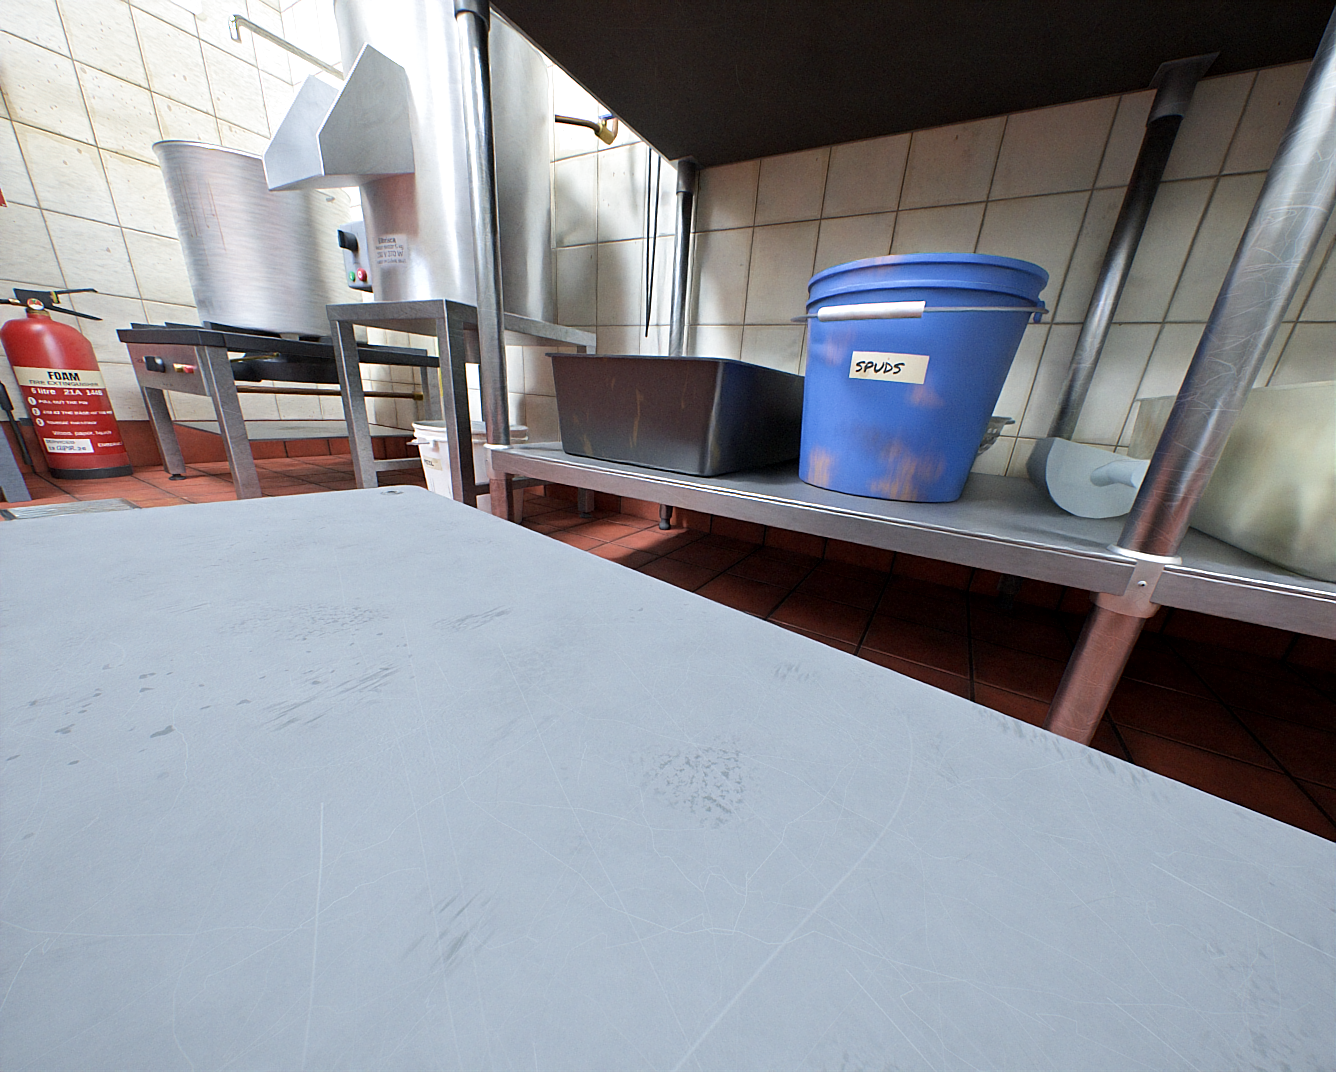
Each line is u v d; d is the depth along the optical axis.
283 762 0.076
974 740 0.093
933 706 0.103
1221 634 0.837
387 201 0.906
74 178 1.361
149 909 0.054
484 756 0.080
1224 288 0.341
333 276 1.323
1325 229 0.671
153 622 0.113
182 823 0.065
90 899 0.055
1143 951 0.058
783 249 1.033
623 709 0.095
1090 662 0.430
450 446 0.970
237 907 0.055
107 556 0.148
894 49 0.668
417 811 0.069
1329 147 0.295
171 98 1.481
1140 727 0.599
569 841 0.066
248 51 1.600
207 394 1.116
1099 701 0.433
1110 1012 0.052
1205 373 0.349
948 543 0.457
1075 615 0.938
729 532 1.283
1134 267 0.774
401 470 1.869
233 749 0.078
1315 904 0.065
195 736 0.080
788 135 0.902
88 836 0.062
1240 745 0.579
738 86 0.772
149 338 1.203
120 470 1.444
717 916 0.058
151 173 1.479
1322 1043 0.050
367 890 0.058
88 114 1.358
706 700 0.100
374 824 0.067
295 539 0.175
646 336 1.183
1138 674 0.729
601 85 0.796
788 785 0.079
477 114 0.615
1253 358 0.334
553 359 0.698
